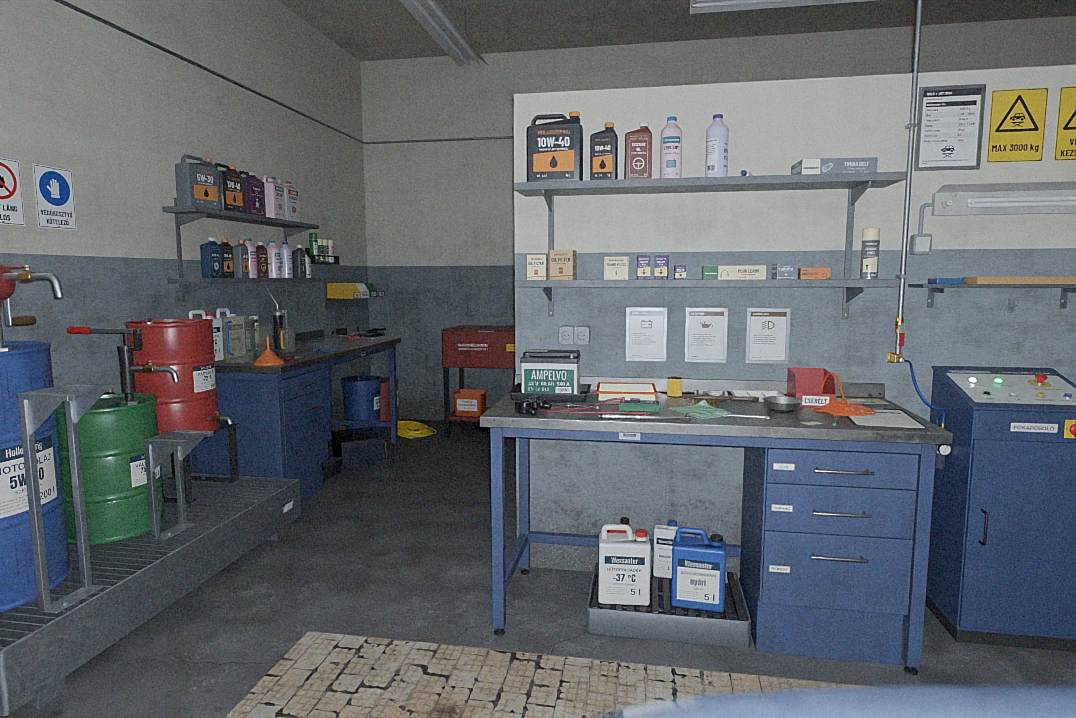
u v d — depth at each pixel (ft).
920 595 7.271
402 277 20.287
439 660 7.703
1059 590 7.661
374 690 7.147
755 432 7.249
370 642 8.085
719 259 9.144
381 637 8.194
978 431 7.667
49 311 9.661
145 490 9.268
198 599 9.175
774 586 7.553
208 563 9.352
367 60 19.619
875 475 7.215
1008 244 8.492
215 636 8.228
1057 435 7.525
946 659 7.691
